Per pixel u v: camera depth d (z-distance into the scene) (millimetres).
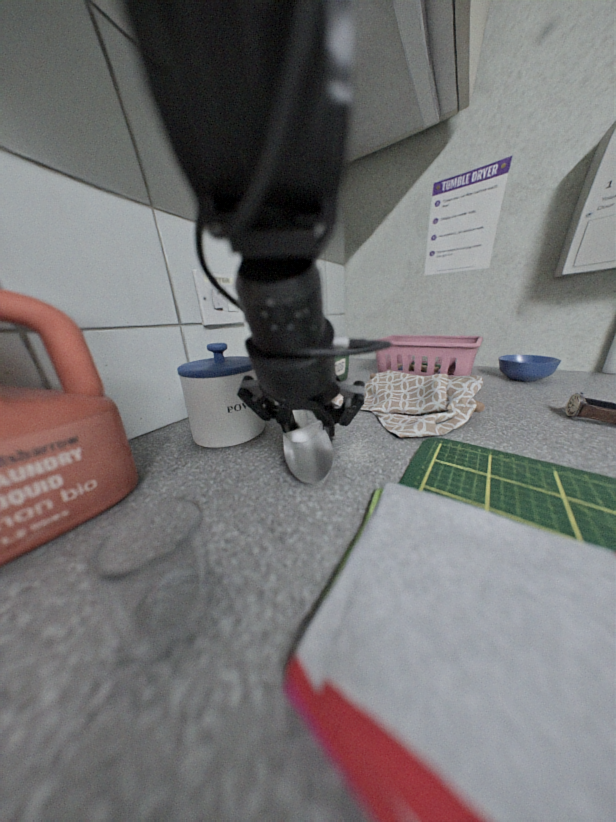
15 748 124
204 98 93
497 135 587
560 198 564
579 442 315
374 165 713
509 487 236
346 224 790
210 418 313
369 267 789
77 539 208
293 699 116
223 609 152
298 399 215
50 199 282
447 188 645
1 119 263
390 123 588
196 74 91
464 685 115
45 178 280
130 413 354
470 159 615
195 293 411
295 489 246
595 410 351
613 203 487
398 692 113
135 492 253
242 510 223
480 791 97
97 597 167
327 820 101
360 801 101
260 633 141
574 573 154
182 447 333
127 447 245
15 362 271
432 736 104
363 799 97
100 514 230
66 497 207
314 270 159
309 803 103
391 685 114
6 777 119
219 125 98
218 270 442
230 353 482
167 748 115
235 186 115
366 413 417
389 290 777
